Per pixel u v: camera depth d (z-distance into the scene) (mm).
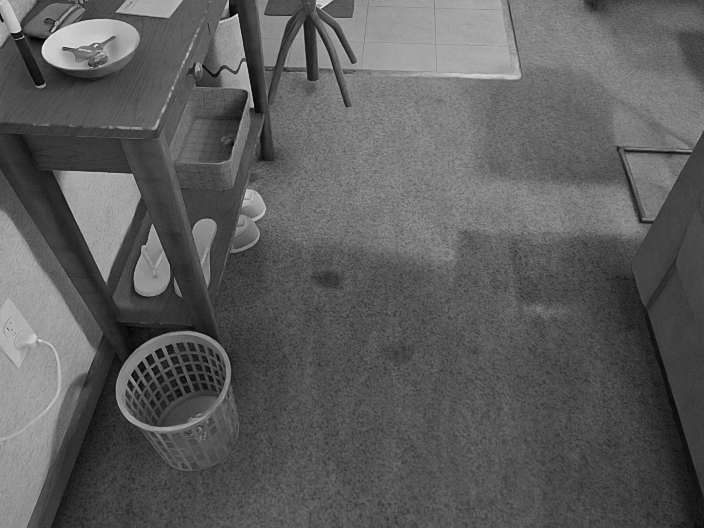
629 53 2506
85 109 963
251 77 1837
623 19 2677
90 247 1467
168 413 1493
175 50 1071
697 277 1283
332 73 2427
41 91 994
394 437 1455
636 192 1959
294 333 1644
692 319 1378
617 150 2111
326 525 1328
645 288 1580
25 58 956
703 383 1319
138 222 1745
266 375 1563
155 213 1113
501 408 1502
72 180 1368
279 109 2278
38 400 1275
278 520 1335
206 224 1607
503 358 1592
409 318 1673
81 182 1408
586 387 1538
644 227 1887
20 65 1041
